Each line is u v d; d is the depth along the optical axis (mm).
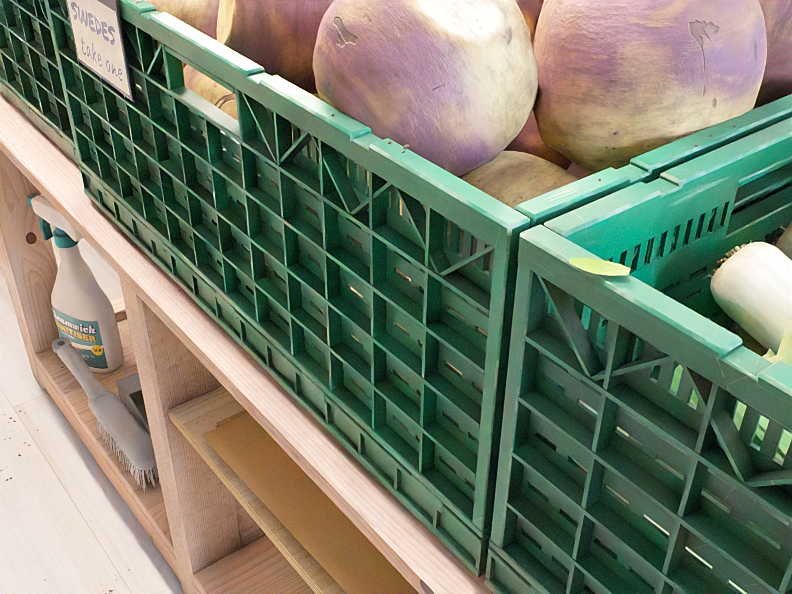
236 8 599
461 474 537
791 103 520
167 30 622
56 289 1320
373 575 747
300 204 581
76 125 876
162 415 927
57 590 1139
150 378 904
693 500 381
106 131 897
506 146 533
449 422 527
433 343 503
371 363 558
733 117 503
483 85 482
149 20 642
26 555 1183
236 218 659
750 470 351
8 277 1339
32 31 978
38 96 1017
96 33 724
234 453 862
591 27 486
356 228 535
